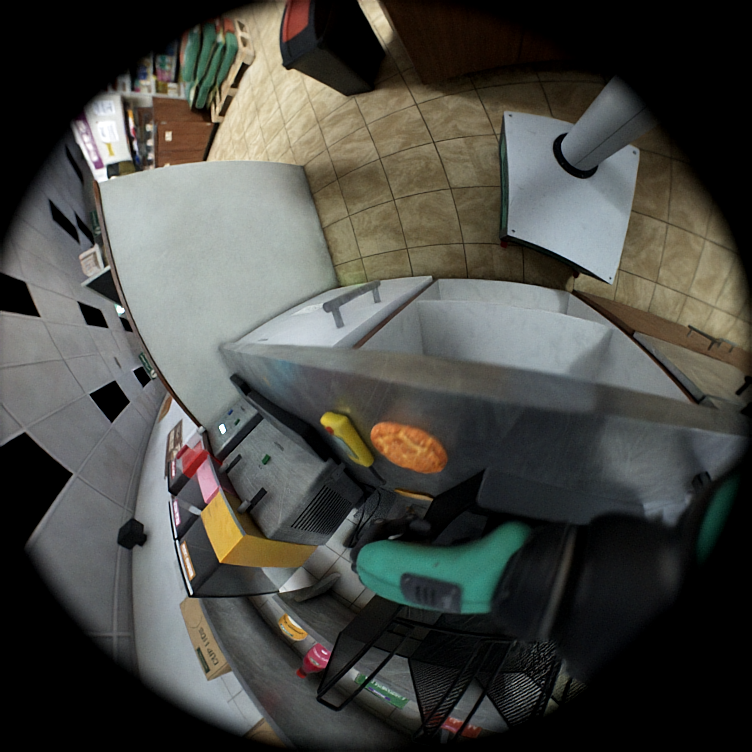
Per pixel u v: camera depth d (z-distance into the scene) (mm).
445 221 581
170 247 262
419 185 496
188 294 417
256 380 405
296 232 775
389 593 51
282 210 641
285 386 279
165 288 314
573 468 67
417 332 531
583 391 60
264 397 458
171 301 356
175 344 413
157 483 592
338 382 173
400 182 520
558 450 74
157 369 344
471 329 450
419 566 55
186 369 472
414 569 55
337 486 411
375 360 159
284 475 362
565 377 76
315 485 341
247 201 455
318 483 349
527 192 173
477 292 646
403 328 439
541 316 296
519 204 220
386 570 62
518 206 227
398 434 159
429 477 213
